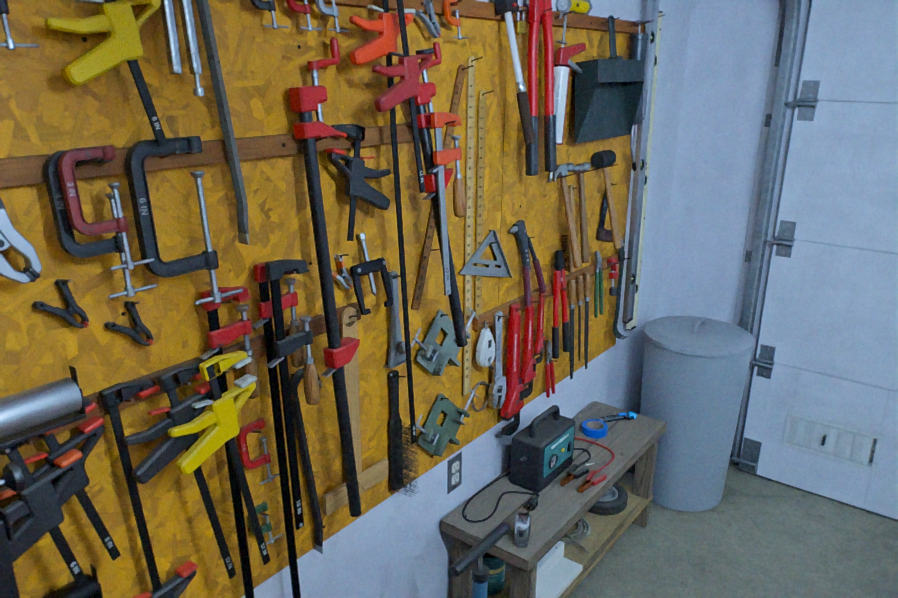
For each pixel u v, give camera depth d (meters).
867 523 2.822
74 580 1.178
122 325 1.174
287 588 1.640
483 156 1.887
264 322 1.358
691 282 3.160
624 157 2.622
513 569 2.023
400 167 1.645
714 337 2.729
